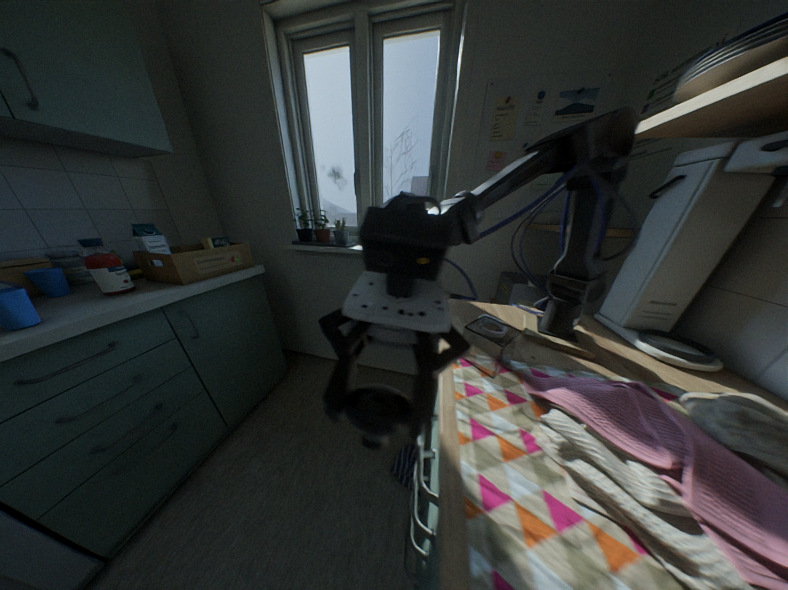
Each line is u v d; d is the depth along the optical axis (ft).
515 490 0.651
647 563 0.500
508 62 2.350
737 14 1.289
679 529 0.515
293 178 3.687
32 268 1.974
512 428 0.848
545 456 0.747
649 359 1.295
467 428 0.846
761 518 0.496
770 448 0.628
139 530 2.279
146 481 2.208
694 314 1.410
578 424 0.784
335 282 4.282
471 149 2.794
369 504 2.615
